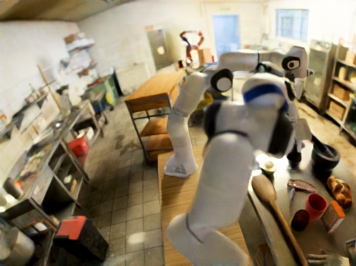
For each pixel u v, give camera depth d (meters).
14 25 1.013
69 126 2.107
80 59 3.270
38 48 1.708
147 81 2.035
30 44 1.493
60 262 1.759
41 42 1.732
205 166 0.365
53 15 1.605
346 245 0.696
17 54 1.309
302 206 0.866
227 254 0.452
